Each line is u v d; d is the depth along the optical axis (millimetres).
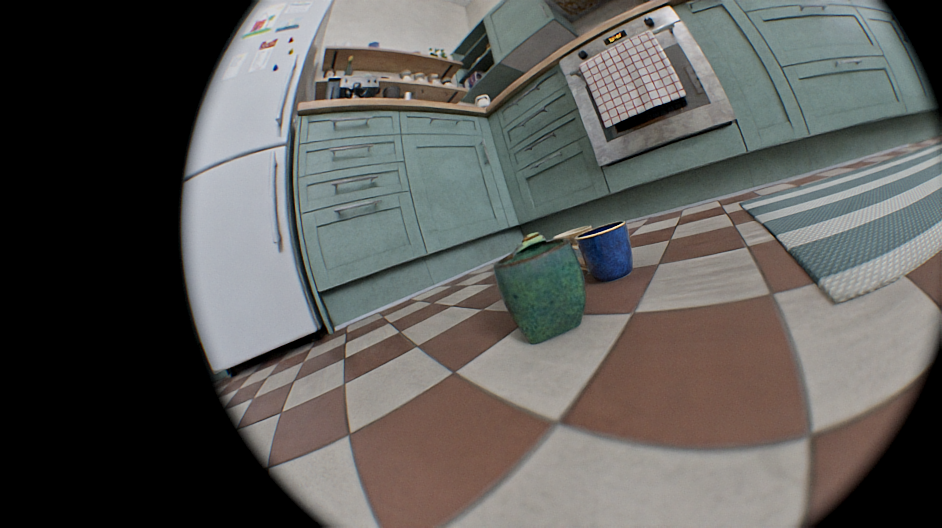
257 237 208
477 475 69
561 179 1097
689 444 66
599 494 53
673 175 870
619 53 696
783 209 330
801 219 244
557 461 80
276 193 282
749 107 585
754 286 177
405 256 751
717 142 689
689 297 219
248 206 175
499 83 1721
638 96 717
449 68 1512
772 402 61
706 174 794
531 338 223
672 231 555
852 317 61
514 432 107
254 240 196
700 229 472
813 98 407
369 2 803
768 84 509
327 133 498
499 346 243
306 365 193
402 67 1204
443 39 1627
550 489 60
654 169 847
